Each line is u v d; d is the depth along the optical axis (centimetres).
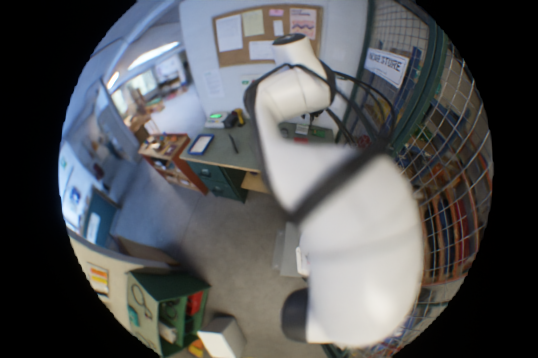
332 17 39.0
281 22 49.4
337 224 6.8
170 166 140.5
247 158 93.2
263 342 55.9
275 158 12.5
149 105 359.1
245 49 69.3
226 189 132.9
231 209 160.7
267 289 103.4
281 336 62.9
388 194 5.9
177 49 333.1
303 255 58.9
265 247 133.1
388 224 5.0
